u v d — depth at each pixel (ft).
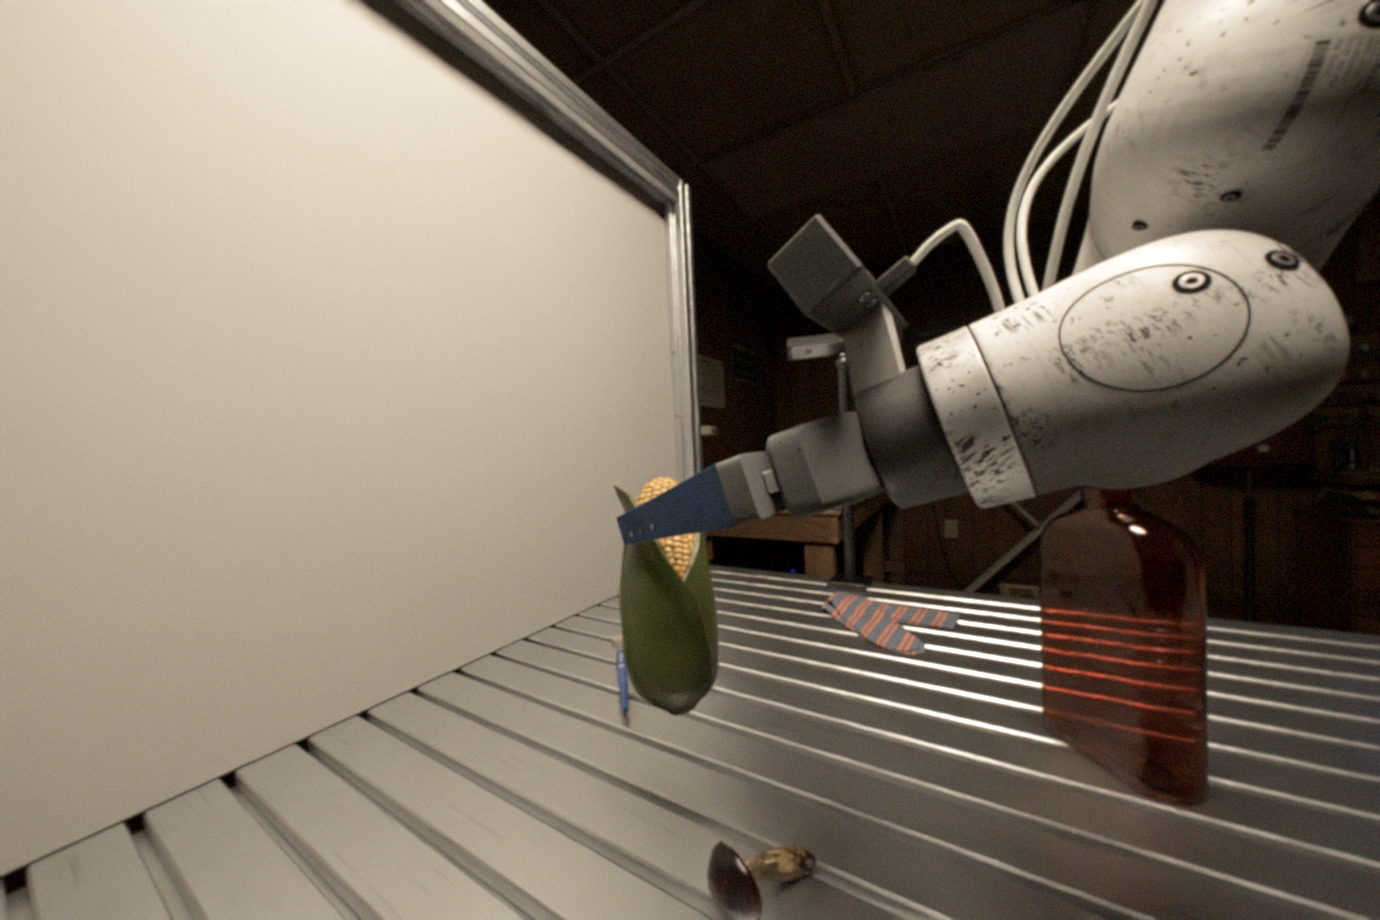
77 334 1.008
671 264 2.987
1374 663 1.471
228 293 1.216
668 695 0.832
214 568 1.182
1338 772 1.023
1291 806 0.934
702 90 5.113
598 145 2.394
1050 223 8.581
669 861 0.877
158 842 0.988
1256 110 0.467
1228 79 0.477
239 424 1.229
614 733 1.285
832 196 7.450
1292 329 0.433
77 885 0.887
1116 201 0.615
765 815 0.975
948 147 6.275
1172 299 0.476
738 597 2.392
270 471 1.281
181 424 1.138
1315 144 0.461
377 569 1.506
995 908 0.761
